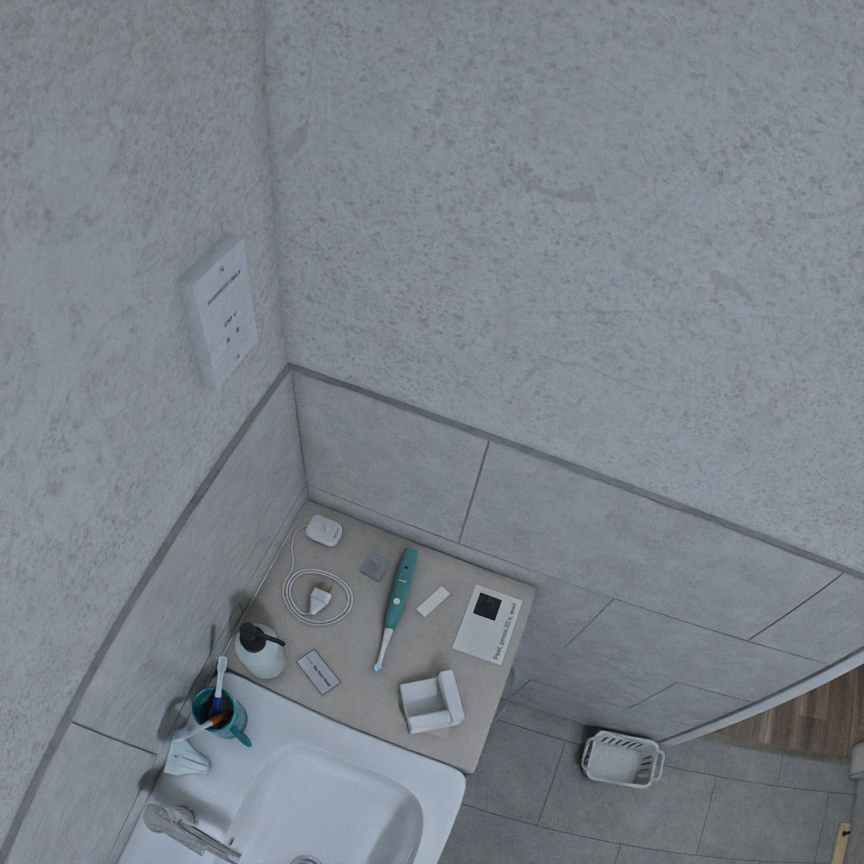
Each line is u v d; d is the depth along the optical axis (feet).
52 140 0.907
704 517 2.327
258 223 1.931
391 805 2.766
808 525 2.135
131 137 1.145
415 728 2.579
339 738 2.668
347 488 3.264
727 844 4.410
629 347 1.886
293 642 2.978
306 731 2.670
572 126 1.382
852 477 1.837
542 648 4.050
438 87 1.426
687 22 1.013
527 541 2.988
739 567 2.488
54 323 1.159
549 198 1.588
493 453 2.545
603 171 1.452
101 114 1.008
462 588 3.278
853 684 5.557
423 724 2.592
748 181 1.275
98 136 1.036
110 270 1.294
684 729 4.590
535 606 3.544
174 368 1.767
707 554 2.508
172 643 2.254
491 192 1.645
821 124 1.039
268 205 1.943
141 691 2.054
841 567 2.206
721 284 1.556
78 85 0.892
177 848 2.150
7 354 1.033
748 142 1.190
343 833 2.669
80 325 1.257
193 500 2.157
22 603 1.279
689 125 1.235
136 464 1.719
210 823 2.276
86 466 1.460
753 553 2.371
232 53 1.333
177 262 1.570
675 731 4.707
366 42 1.369
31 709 1.363
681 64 1.112
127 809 2.080
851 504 1.935
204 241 1.661
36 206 0.954
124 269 1.348
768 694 3.469
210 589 2.512
